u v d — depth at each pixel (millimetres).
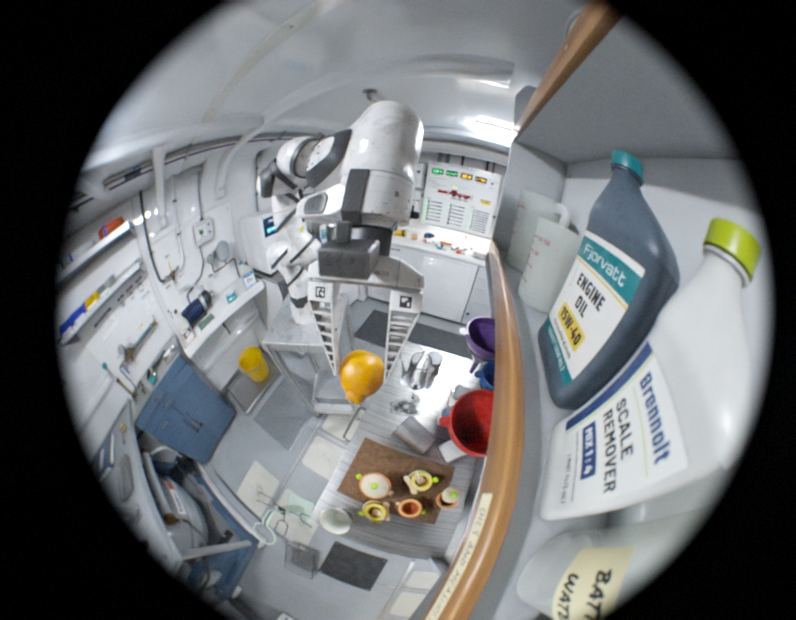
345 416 1298
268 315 1443
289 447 953
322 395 1171
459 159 1667
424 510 269
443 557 142
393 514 267
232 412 886
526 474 79
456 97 372
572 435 72
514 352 145
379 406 540
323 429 1166
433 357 672
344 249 127
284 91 176
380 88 331
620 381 52
